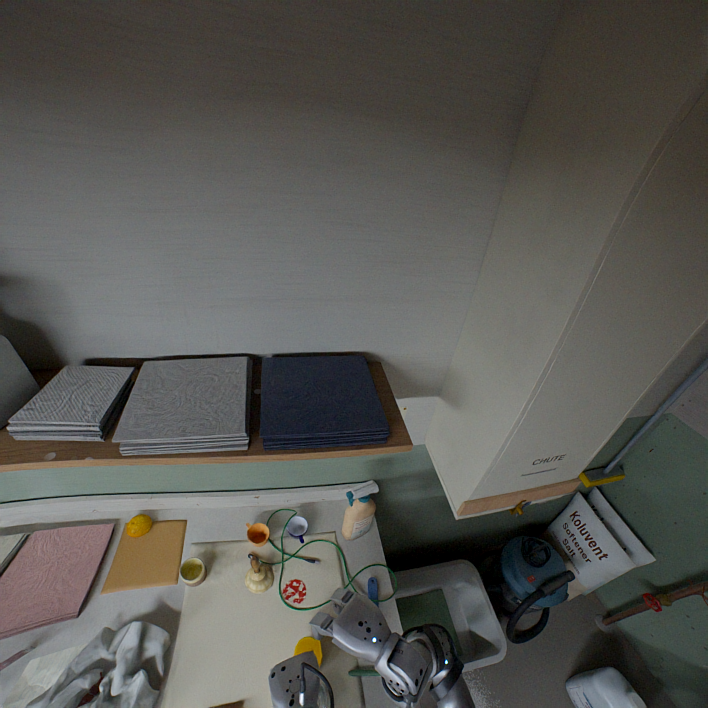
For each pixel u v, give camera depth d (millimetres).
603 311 476
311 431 557
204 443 532
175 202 519
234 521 999
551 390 568
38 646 700
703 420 1203
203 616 768
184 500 975
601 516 1545
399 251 653
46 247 514
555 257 489
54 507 895
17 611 725
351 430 570
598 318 483
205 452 540
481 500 767
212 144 479
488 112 516
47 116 420
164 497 957
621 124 366
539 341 536
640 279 450
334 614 813
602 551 1403
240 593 826
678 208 387
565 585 1352
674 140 334
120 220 515
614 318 490
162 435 507
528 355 565
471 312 750
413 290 712
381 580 901
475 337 737
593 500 1608
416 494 1244
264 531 955
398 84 472
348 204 580
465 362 782
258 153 501
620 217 381
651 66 339
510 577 1408
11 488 853
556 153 464
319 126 493
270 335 715
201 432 524
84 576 785
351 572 913
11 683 663
